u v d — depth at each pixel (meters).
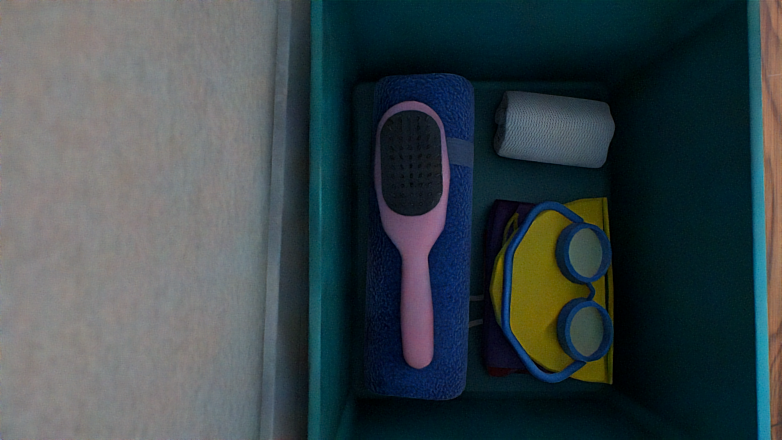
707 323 0.324
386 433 0.371
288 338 0.323
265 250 0.304
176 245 0.173
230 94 0.226
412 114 0.352
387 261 0.378
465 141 0.384
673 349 0.360
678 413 0.354
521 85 0.456
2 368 0.095
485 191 0.454
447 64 0.418
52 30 0.106
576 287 0.406
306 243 0.351
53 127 0.107
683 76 0.350
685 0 0.317
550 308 0.404
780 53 0.463
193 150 0.185
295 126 0.327
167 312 0.168
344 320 0.400
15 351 0.098
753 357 0.286
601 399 0.442
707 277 0.325
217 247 0.216
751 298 0.288
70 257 0.114
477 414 0.408
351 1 0.318
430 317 0.351
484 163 0.455
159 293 0.161
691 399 0.340
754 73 0.290
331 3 0.313
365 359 0.392
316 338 0.284
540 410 0.417
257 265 0.286
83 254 0.119
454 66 0.422
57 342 0.111
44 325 0.106
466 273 0.387
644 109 0.398
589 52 0.394
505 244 0.413
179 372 0.179
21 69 0.097
